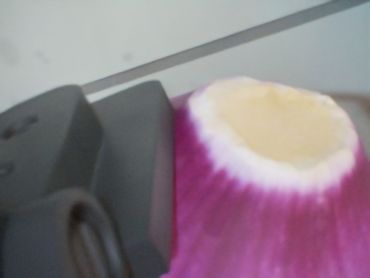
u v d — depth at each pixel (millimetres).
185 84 125
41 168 60
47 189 57
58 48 127
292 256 79
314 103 88
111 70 127
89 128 74
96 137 75
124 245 55
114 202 63
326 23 113
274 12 114
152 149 69
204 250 80
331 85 119
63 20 123
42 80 131
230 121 82
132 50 124
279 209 77
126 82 127
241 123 83
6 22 126
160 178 66
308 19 114
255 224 78
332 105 87
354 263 83
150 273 57
